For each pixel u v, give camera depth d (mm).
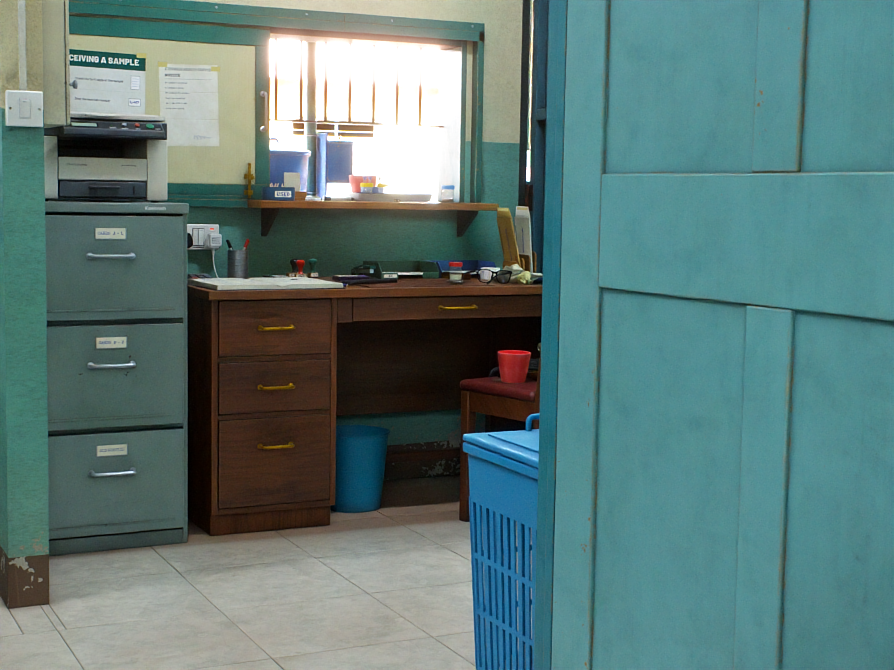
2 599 3713
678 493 2119
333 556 4182
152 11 4700
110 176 4178
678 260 2087
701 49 2038
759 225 1931
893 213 1722
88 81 4646
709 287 2027
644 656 2207
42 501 3634
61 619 3539
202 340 4400
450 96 5341
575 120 2308
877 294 1749
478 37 5224
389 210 5187
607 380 2268
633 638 2231
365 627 3510
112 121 4166
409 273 5075
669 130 2108
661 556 2160
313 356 4461
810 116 1851
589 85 2271
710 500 2054
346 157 7167
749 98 1953
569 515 2363
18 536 3616
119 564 4059
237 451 4379
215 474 4359
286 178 5104
